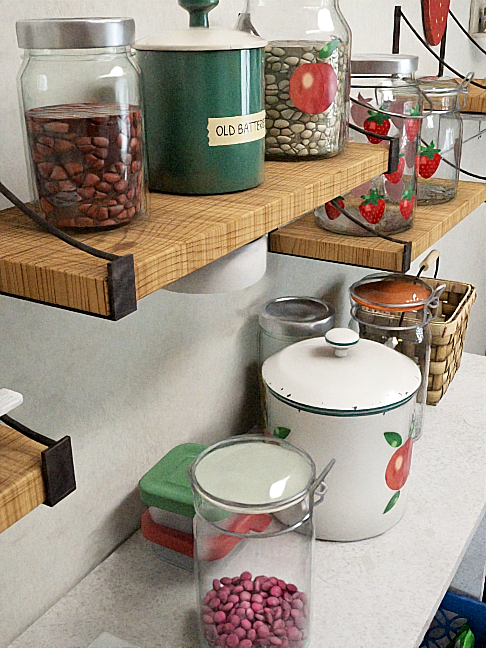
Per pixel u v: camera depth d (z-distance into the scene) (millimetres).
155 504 717
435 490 862
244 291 921
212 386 897
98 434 727
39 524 677
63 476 419
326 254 911
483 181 1840
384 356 789
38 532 678
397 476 775
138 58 583
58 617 692
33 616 693
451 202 1067
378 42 1132
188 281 570
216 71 562
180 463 761
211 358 883
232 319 908
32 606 689
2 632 661
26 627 687
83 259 457
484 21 1566
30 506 406
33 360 633
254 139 599
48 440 412
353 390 731
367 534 782
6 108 560
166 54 560
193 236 497
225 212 551
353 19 1043
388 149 767
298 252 930
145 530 743
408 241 902
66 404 679
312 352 794
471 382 1099
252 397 991
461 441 955
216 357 892
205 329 859
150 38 576
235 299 905
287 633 636
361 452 741
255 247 581
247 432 983
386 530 793
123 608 702
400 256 865
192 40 556
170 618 690
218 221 530
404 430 761
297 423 747
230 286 575
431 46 1339
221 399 921
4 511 390
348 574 739
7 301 596
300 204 617
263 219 569
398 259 867
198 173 588
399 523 810
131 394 761
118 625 683
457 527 802
